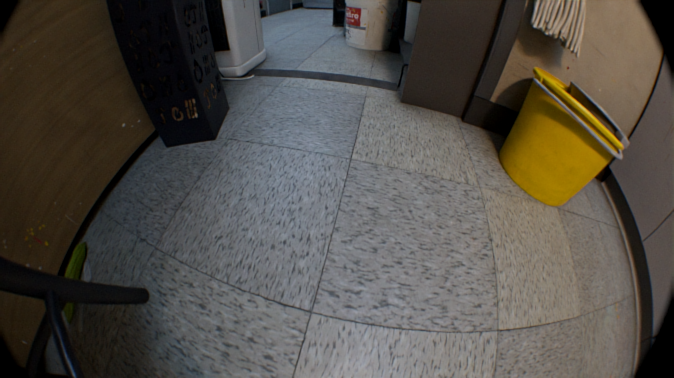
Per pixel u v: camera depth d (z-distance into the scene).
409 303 0.262
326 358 0.216
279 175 0.409
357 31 0.941
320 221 0.347
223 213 0.350
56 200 0.195
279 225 0.340
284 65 0.806
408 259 0.306
